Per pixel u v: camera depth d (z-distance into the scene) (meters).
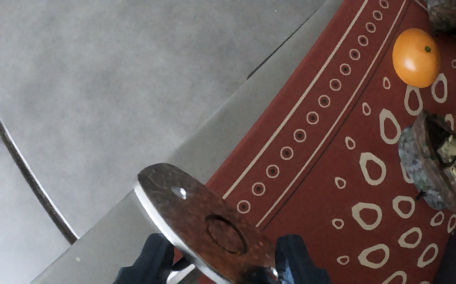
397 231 0.217
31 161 1.119
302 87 0.261
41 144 1.125
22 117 1.168
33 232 1.058
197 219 0.139
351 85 0.253
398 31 0.252
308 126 0.253
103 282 0.256
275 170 0.251
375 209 0.226
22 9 1.298
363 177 0.234
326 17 0.270
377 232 0.221
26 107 1.174
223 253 0.127
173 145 1.031
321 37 0.266
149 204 0.130
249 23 1.072
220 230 0.143
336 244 0.227
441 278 0.181
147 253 0.122
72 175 1.075
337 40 0.263
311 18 0.274
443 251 0.199
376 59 0.252
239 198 0.252
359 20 0.262
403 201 0.221
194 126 1.032
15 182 1.116
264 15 1.068
